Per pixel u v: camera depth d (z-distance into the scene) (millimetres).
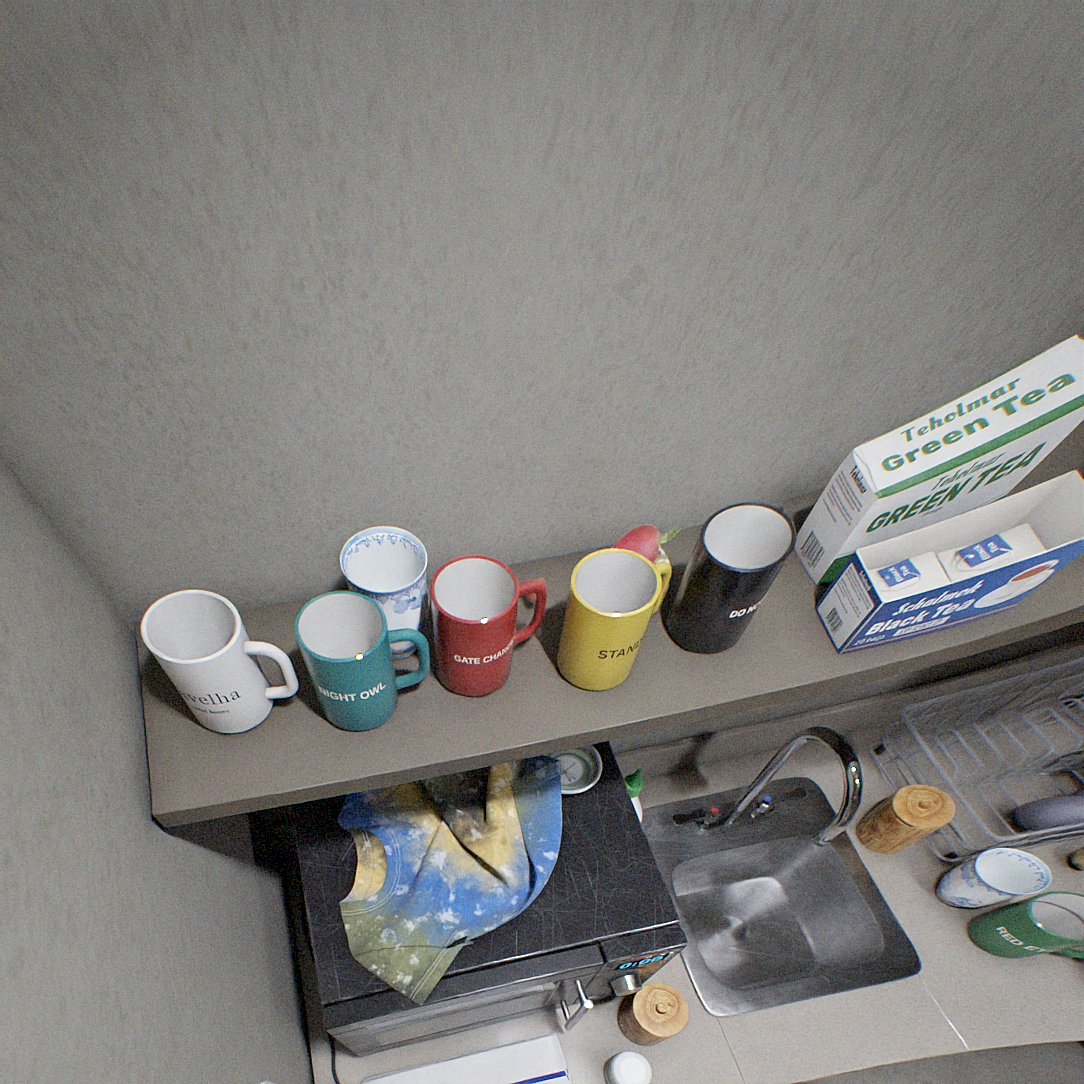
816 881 1197
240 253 472
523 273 506
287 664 556
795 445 677
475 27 449
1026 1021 1030
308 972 1050
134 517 576
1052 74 571
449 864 793
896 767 1209
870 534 640
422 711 621
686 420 618
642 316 547
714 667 641
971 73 548
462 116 461
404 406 543
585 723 615
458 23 447
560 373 555
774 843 1160
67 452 537
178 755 598
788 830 1154
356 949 766
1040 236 636
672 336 564
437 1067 983
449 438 570
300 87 444
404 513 618
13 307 485
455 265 494
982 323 664
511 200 484
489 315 515
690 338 570
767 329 588
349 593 550
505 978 762
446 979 762
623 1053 944
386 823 817
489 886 800
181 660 519
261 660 643
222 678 542
